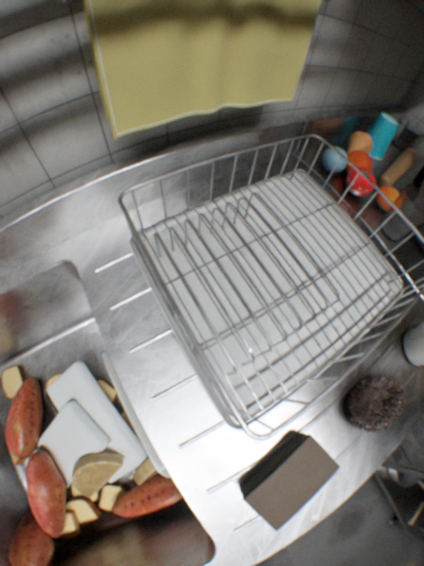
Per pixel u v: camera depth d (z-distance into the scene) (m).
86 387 0.429
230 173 0.445
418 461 0.435
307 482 0.203
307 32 0.199
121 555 0.244
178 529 0.284
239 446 0.252
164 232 0.374
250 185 0.389
